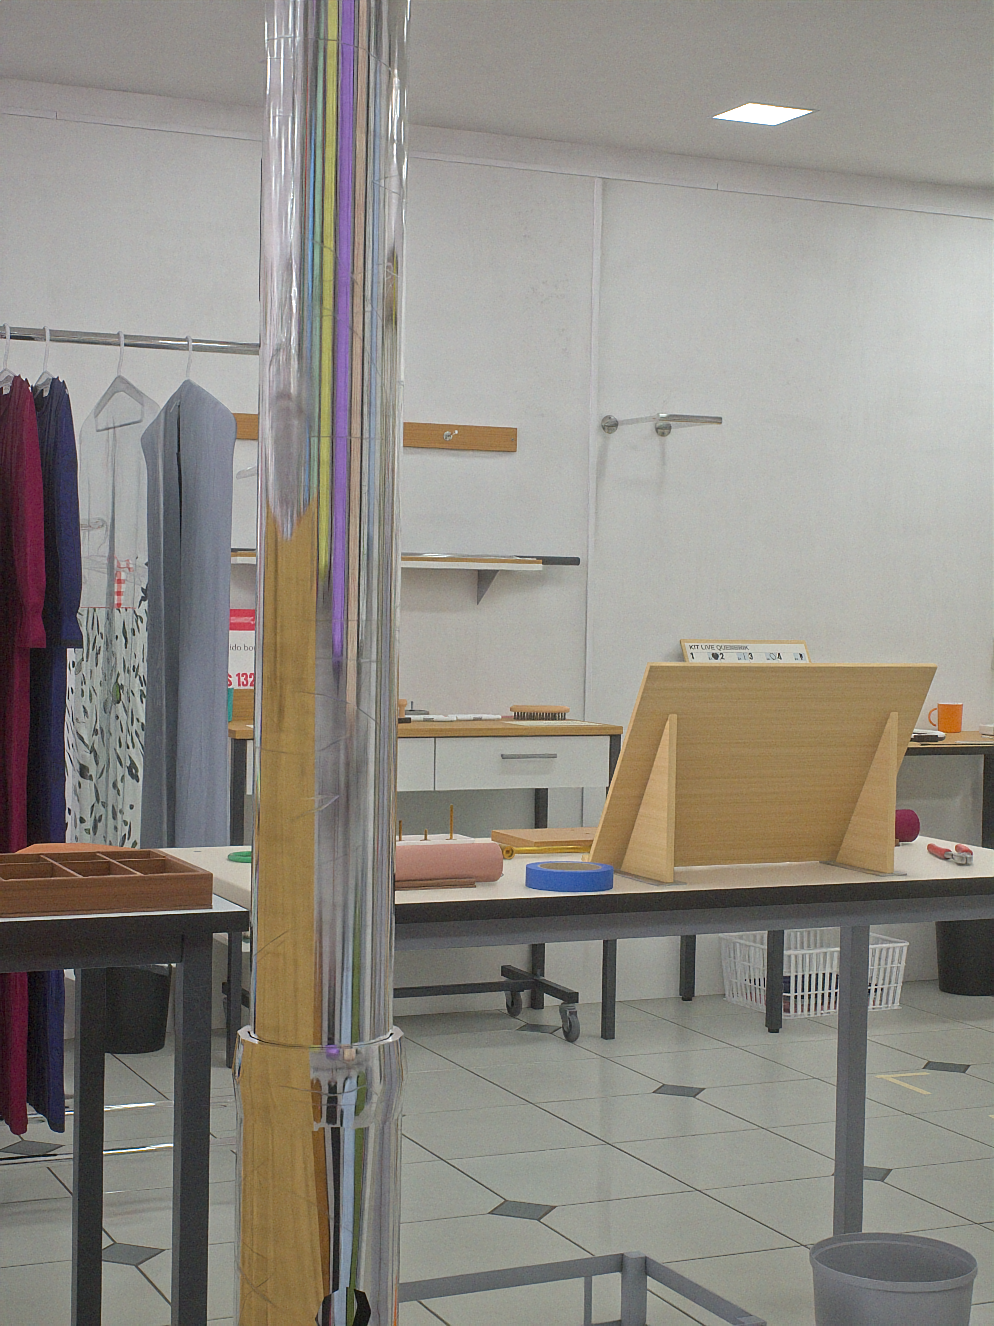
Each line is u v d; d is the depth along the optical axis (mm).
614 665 6466
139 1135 4825
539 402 6333
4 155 5672
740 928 2833
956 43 5128
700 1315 3693
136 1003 5640
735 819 2945
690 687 2786
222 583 4153
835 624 6781
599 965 6483
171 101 5849
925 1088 5434
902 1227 4232
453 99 5816
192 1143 2531
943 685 6958
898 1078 5541
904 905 2937
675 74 5488
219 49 5320
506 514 6303
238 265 5943
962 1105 5259
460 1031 6025
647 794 2839
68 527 4051
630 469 6464
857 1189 3511
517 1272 3101
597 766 5905
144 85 5720
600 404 6415
